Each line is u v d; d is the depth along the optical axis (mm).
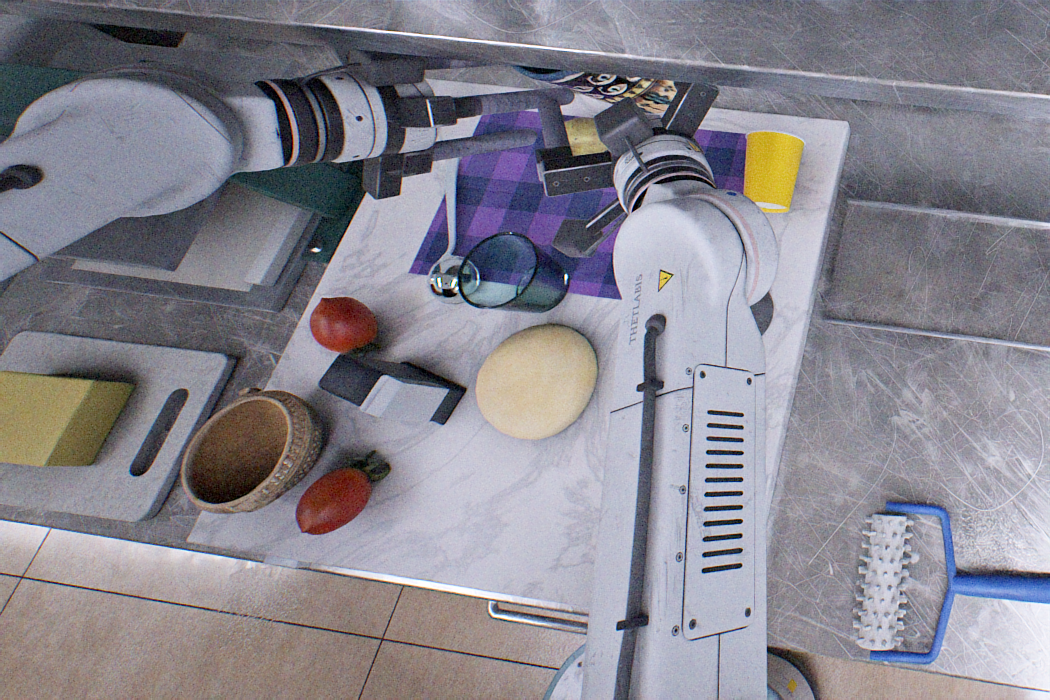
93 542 1593
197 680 1477
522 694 1450
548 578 728
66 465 779
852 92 442
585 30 446
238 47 1061
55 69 695
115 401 819
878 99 446
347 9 458
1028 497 773
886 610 696
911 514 770
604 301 849
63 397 790
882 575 706
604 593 339
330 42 473
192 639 1508
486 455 780
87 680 1482
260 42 1063
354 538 748
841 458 795
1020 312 785
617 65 449
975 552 752
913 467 789
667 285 402
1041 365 832
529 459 777
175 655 1497
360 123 499
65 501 787
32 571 1572
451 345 832
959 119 974
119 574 1564
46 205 374
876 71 427
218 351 867
